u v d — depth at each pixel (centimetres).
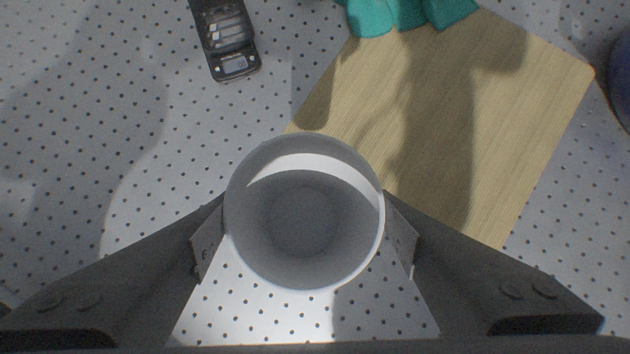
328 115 34.2
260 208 16.3
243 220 12.8
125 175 33.2
